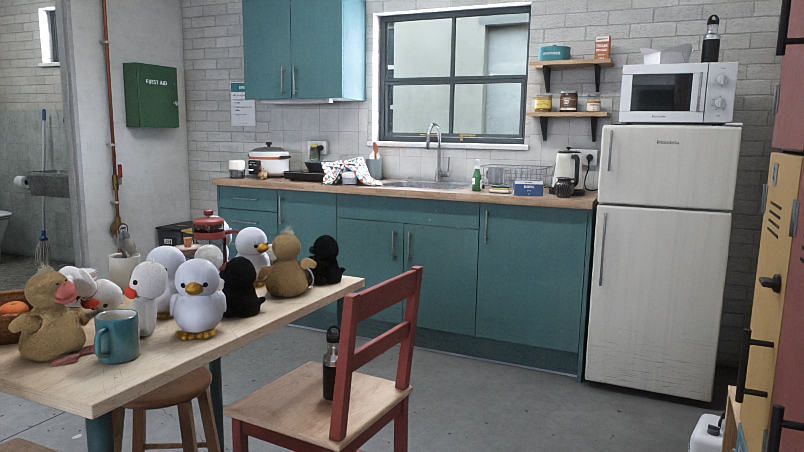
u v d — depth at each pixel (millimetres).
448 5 3475
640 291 2655
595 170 3254
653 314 2646
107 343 1159
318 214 3380
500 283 2980
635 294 2666
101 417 1054
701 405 2662
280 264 1655
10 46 5164
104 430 1062
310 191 3380
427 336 3271
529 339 2958
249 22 3721
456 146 3554
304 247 3454
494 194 2927
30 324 1148
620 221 2648
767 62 2856
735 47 2903
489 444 2298
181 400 1682
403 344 1713
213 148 4375
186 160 4483
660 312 2633
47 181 4608
